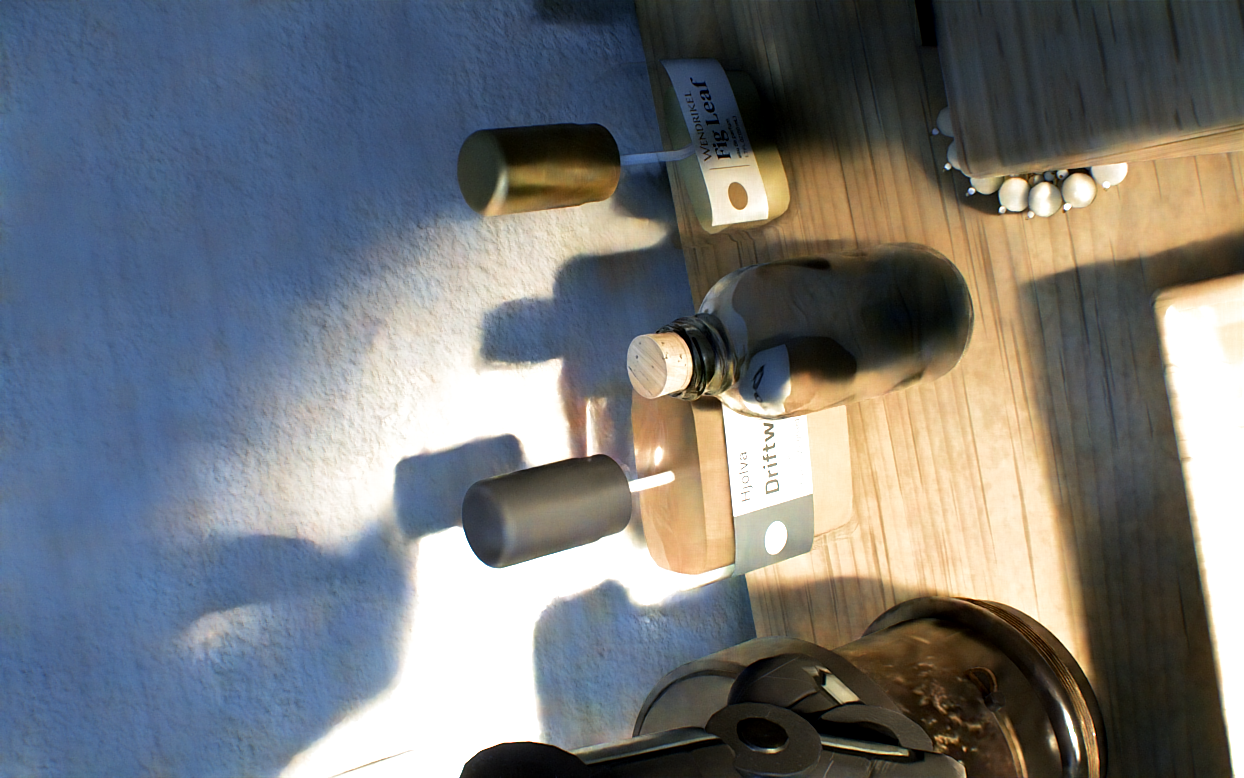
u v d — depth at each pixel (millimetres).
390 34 451
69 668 375
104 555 384
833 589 462
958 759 354
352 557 428
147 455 394
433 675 440
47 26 386
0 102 377
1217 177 337
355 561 428
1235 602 333
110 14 397
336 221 434
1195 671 363
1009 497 402
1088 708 385
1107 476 375
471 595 450
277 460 416
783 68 440
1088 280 370
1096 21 213
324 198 433
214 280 410
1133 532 372
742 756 194
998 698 365
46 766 369
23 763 365
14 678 366
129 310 394
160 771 387
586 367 484
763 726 199
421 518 442
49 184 383
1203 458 331
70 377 383
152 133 402
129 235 396
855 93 420
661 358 348
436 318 452
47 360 379
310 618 418
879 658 375
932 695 363
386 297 442
